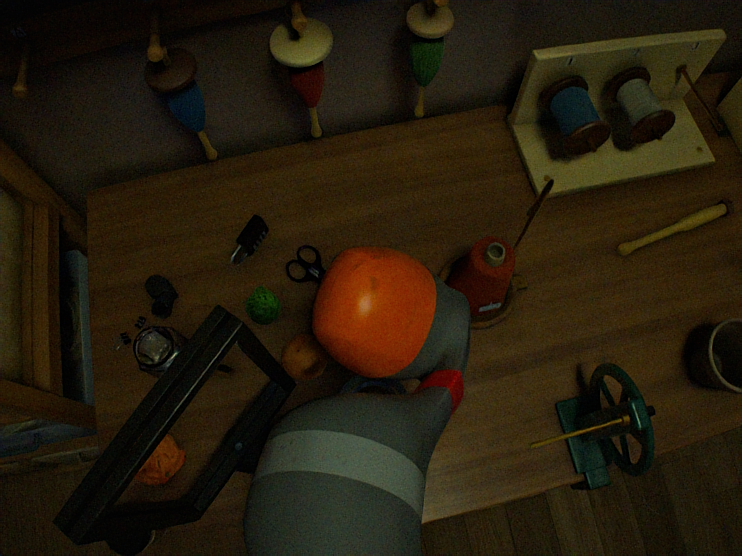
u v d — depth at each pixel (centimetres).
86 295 109.3
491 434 81.0
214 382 84.2
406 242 92.3
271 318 84.2
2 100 73.6
